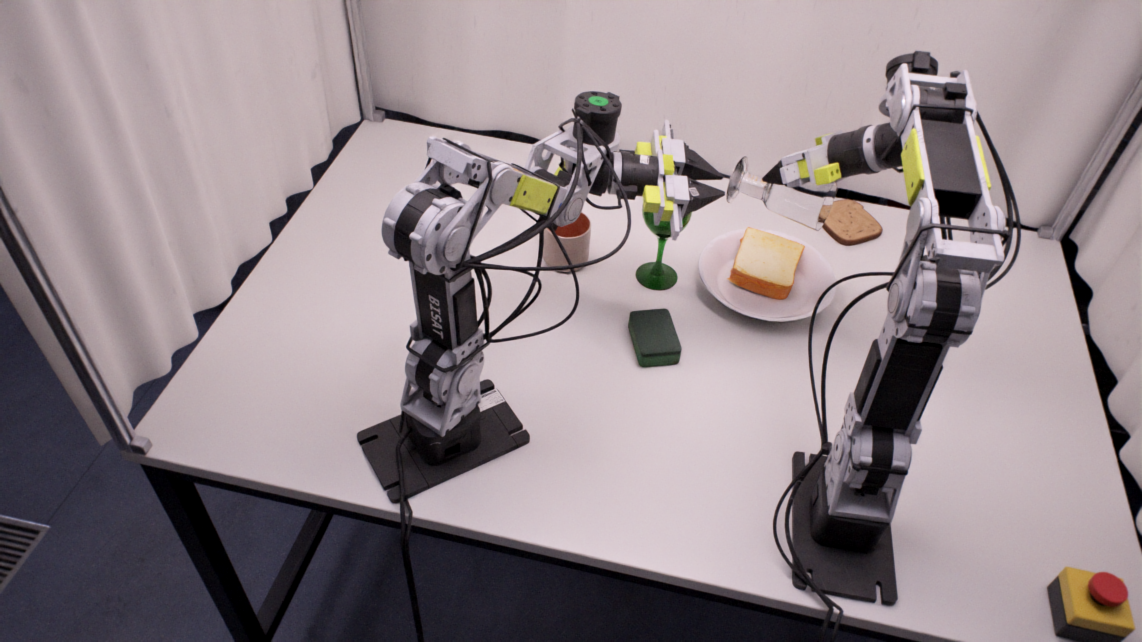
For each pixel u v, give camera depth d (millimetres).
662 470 1199
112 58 1059
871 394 989
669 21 1507
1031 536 1159
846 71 1503
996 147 1549
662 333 1337
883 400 993
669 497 1169
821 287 1445
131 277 1147
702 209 1612
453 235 917
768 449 1234
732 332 1393
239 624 1551
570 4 1511
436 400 1100
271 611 1697
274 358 1300
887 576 1094
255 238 1442
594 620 1952
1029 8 1364
